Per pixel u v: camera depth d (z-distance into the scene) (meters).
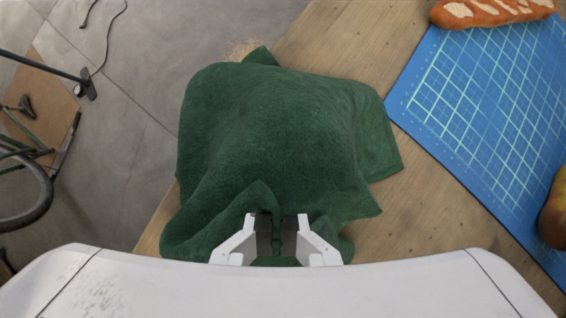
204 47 1.136
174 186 0.218
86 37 1.173
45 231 1.173
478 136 0.203
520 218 0.199
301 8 1.119
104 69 1.161
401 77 0.207
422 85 0.206
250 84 0.156
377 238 0.210
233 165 0.137
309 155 0.136
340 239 0.195
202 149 0.189
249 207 0.125
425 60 0.206
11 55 0.636
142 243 0.219
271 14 1.125
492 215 0.204
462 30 0.205
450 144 0.204
